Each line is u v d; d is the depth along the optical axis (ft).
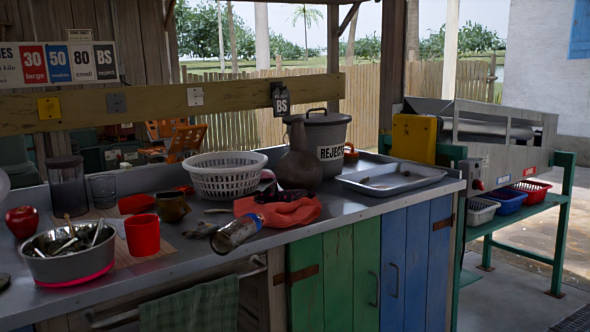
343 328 4.820
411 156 6.417
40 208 4.859
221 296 3.699
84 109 4.910
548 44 17.120
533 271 9.245
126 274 3.414
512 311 7.889
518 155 7.275
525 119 7.464
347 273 4.707
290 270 4.265
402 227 5.076
